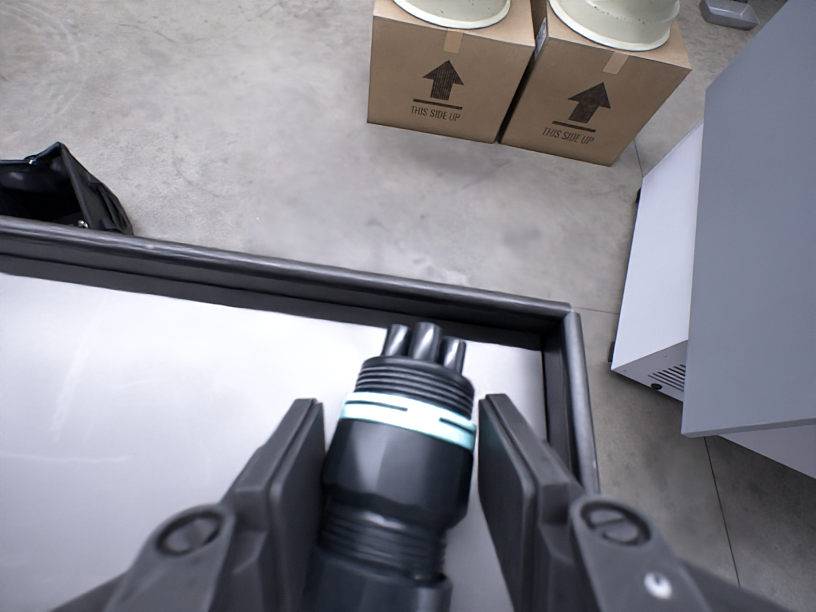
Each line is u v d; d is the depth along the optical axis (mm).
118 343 122
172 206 1159
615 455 1013
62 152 928
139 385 117
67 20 1443
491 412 89
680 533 951
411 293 120
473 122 1379
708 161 1008
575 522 55
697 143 1144
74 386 115
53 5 1468
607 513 58
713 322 746
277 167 1276
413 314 140
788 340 583
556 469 64
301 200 1231
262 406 119
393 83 1269
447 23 1101
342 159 1328
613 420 1053
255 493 61
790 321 593
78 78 1327
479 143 1453
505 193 1361
